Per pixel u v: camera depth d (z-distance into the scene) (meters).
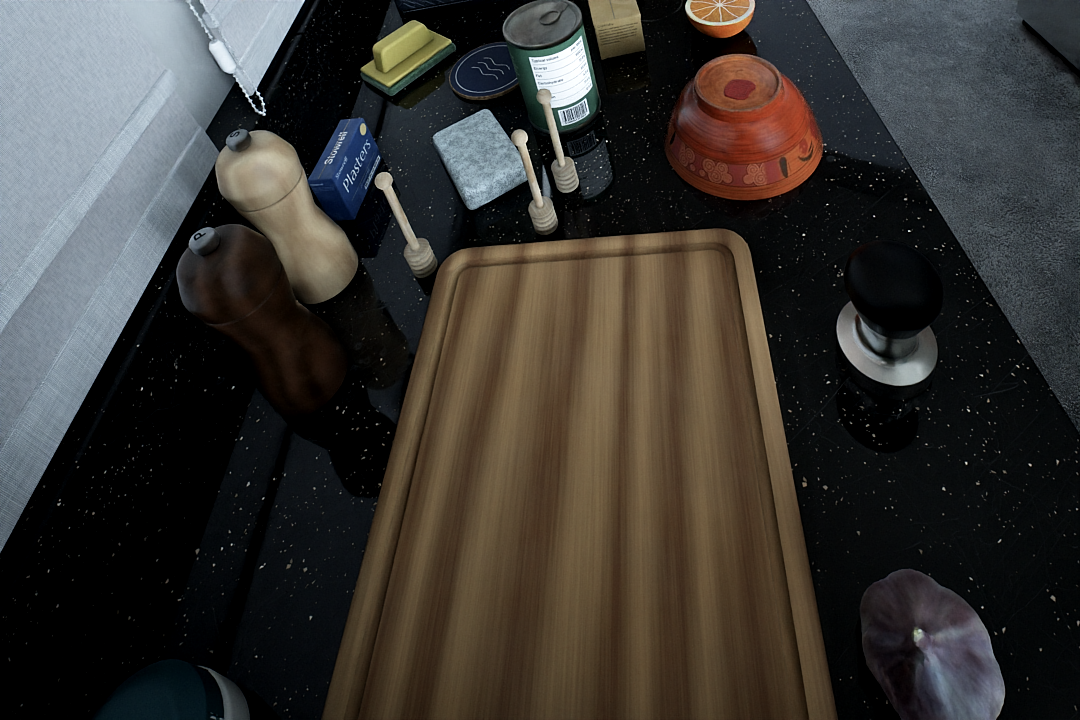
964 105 1.749
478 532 0.369
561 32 0.595
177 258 0.501
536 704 0.310
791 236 0.506
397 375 0.469
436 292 0.498
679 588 0.335
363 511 0.403
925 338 0.411
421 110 0.703
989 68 1.843
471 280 0.501
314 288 0.517
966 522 0.351
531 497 0.378
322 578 0.380
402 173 0.631
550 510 0.372
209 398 0.480
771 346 0.441
